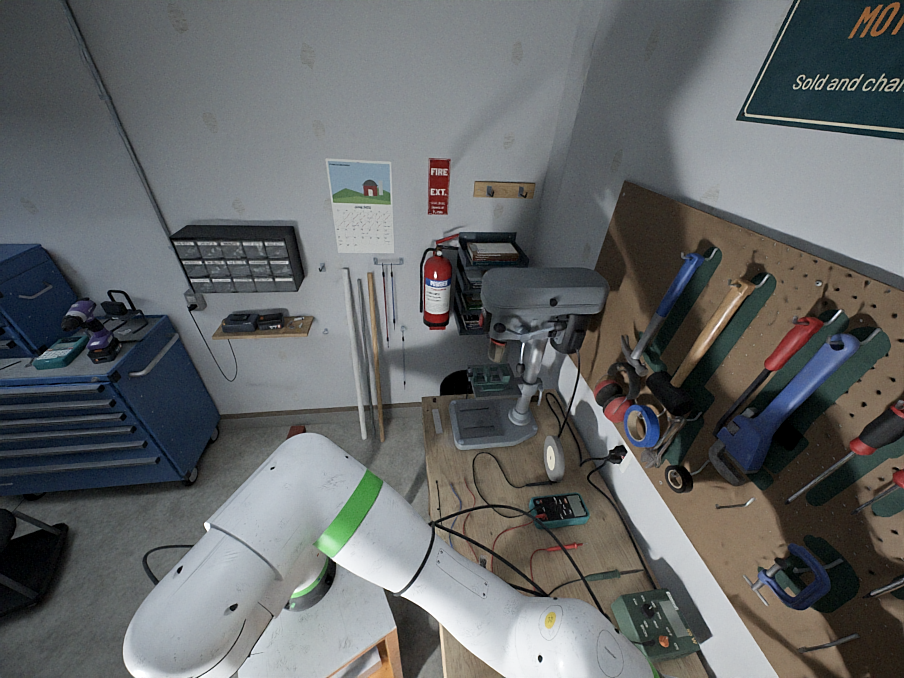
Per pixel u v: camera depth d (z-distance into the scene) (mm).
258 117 1321
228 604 362
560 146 1449
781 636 624
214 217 1512
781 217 623
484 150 1501
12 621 1452
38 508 1828
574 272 1020
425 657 1435
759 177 658
